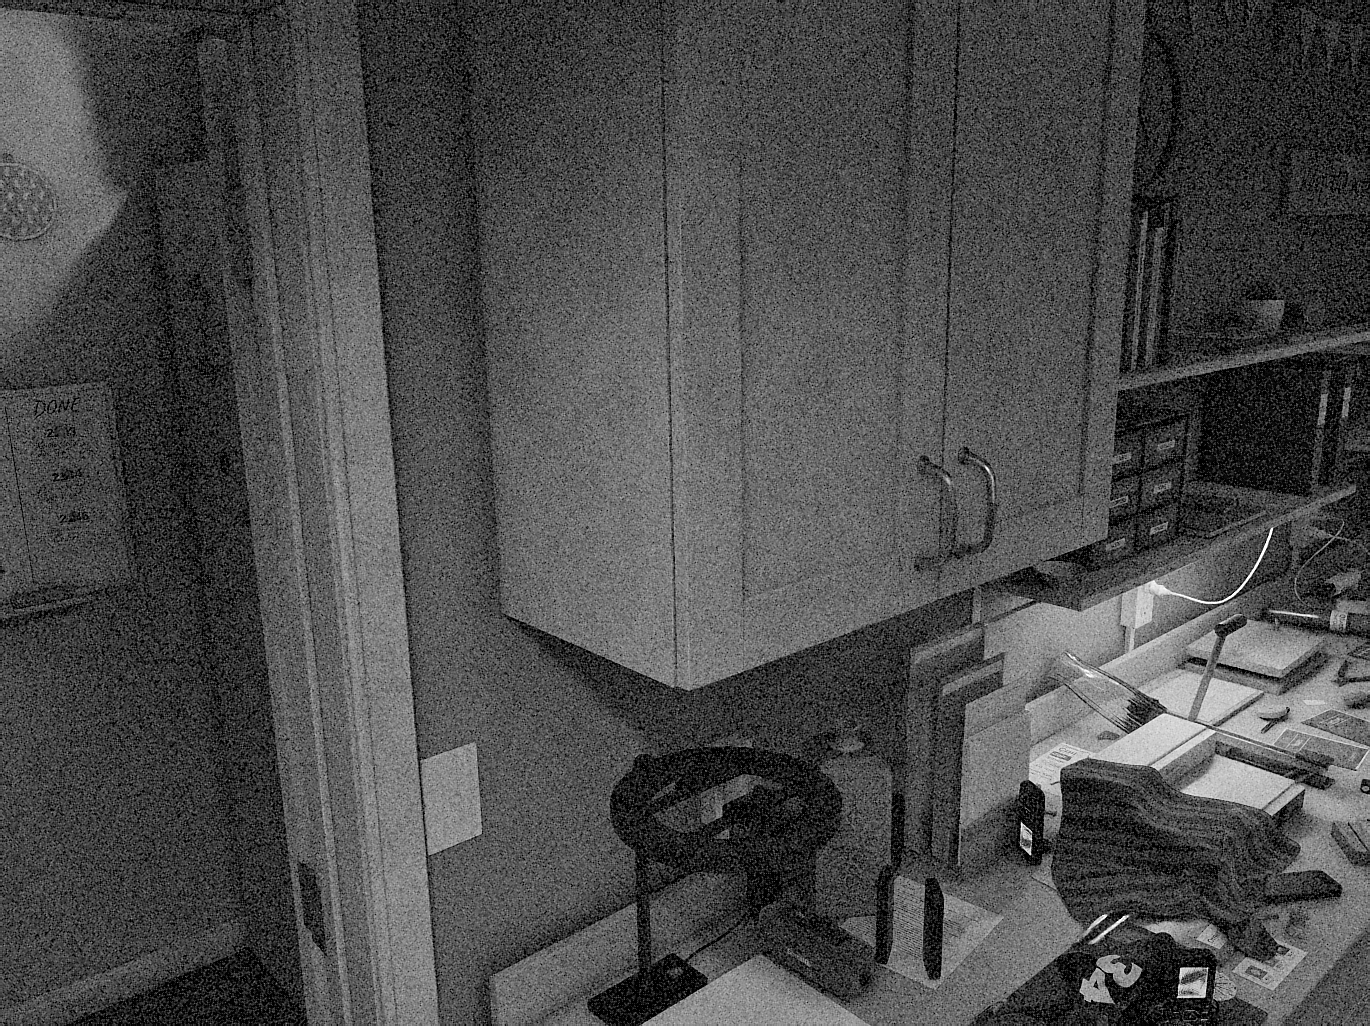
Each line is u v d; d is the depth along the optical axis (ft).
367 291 3.533
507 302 3.752
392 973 4.042
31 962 8.661
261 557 4.208
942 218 3.805
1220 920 4.859
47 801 8.546
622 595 3.537
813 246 3.448
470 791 4.159
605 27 3.137
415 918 4.047
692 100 3.008
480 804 4.217
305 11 3.290
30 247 7.873
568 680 4.401
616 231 3.253
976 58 3.785
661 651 3.432
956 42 3.720
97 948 8.976
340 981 4.198
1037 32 4.035
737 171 3.156
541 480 3.780
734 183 3.156
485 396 3.941
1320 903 5.096
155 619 8.855
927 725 5.379
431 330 3.760
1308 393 7.207
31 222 7.830
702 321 3.161
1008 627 6.522
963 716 5.470
